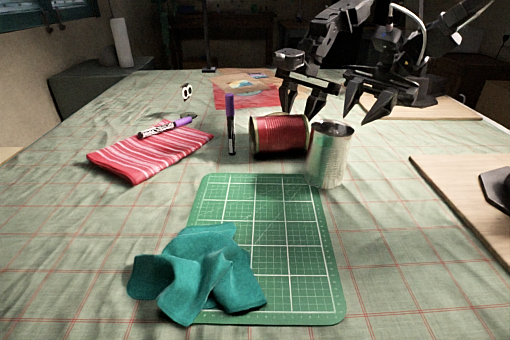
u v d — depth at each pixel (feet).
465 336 0.948
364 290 1.115
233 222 1.439
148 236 1.358
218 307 1.043
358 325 0.992
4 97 3.562
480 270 1.186
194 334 0.963
